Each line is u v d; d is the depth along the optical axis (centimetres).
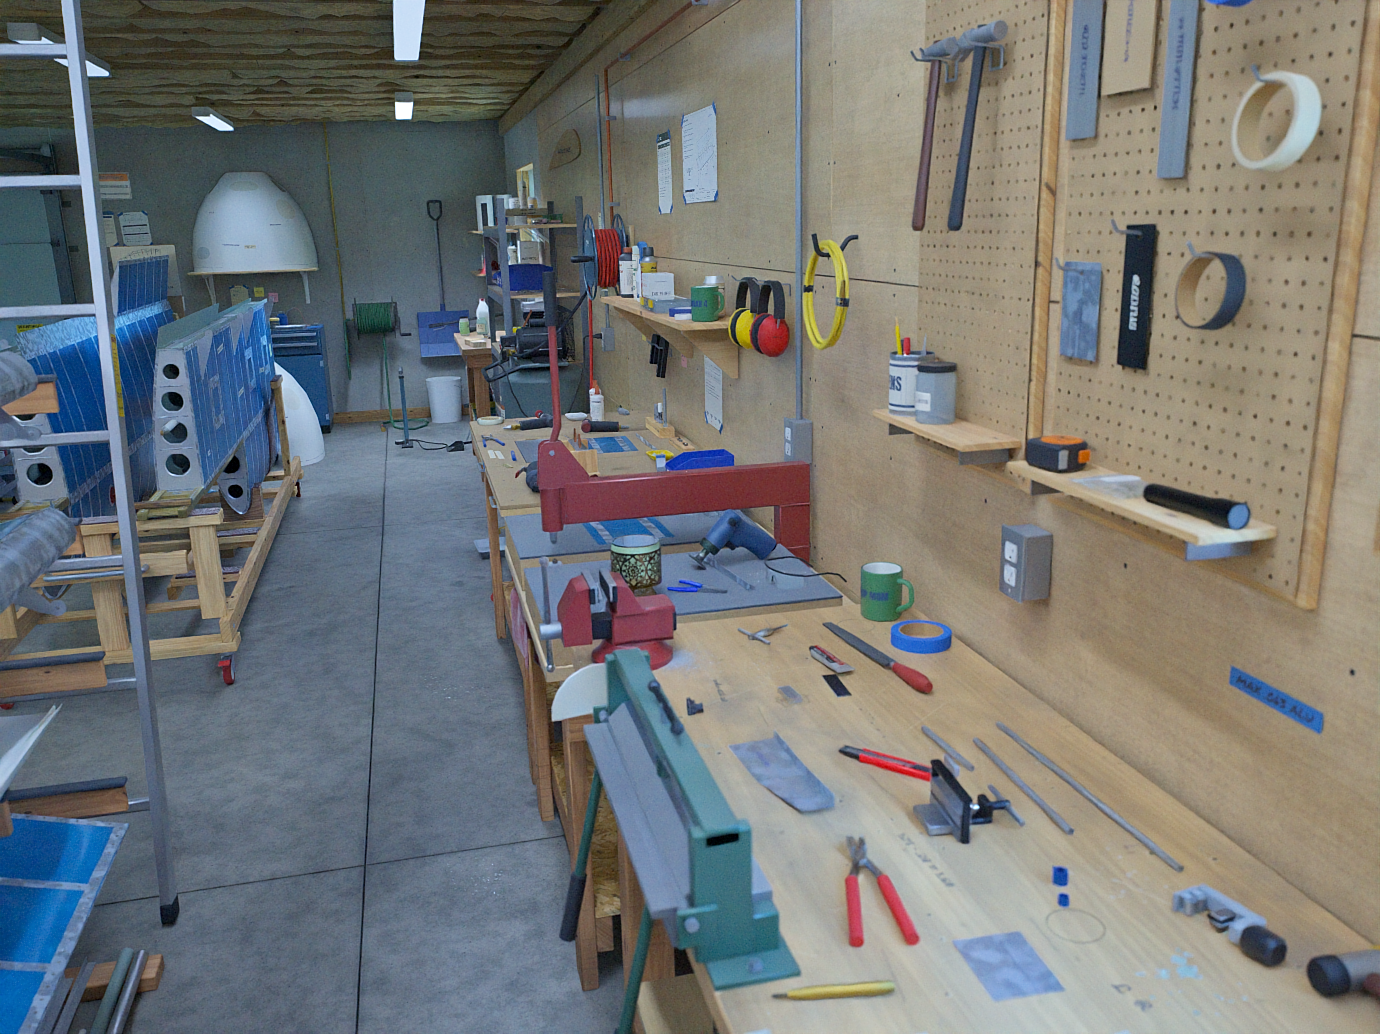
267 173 940.9
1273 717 134.5
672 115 392.7
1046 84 165.8
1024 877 134.5
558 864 304.1
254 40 531.4
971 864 137.5
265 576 565.5
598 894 255.3
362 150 953.6
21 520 206.6
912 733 172.5
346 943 273.2
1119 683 164.4
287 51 587.0
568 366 572.8
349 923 281.0
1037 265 172.4
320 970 263.5
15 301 916.1
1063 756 163.8
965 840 141.4
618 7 444.6
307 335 924.7
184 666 451.0
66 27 265.4
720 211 345.1
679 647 209.9
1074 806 150.1
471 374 830.7
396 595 530.4
